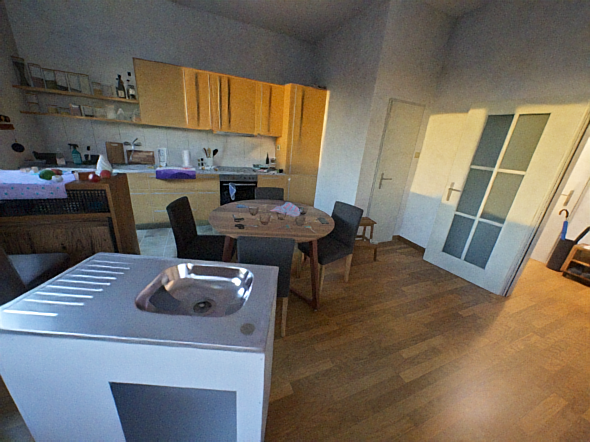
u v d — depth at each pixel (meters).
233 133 3.520
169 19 3.044
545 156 2.084
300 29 3.428
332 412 1.283
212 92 3.247
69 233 1.530
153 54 3.101
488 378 1.560
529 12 2.177
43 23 2.635
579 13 1.900
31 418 0.837
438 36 2.777
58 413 0.825
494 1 2.419
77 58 2.836
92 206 1.531
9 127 2.399
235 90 3.331
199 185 3.355
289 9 2.923
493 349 1.798
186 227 2.024
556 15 2.019
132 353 0.715
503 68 2.383
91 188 1.491
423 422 1.274
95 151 3.206
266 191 2.789
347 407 1.314
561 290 2.714
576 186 3.057
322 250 2.166
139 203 3.129
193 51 3.258
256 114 3.557
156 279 0.962
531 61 2.184
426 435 1.217
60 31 2.706
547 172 2.085
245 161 4.071
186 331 0.718
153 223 3.351
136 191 3.066
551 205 2.146
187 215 2.083
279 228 1.830
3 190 1.323
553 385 1.551
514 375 1.598
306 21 3.181
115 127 3.202
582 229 3.050
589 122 1.894
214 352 0.707
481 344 1.836
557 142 2.014
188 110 3.189
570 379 1.605
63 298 0.806
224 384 0.756
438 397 1.411
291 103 3.469
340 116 3.343
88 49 2.846
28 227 1.436
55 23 2.670
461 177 2.670
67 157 3.112
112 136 3.223
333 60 3.421
